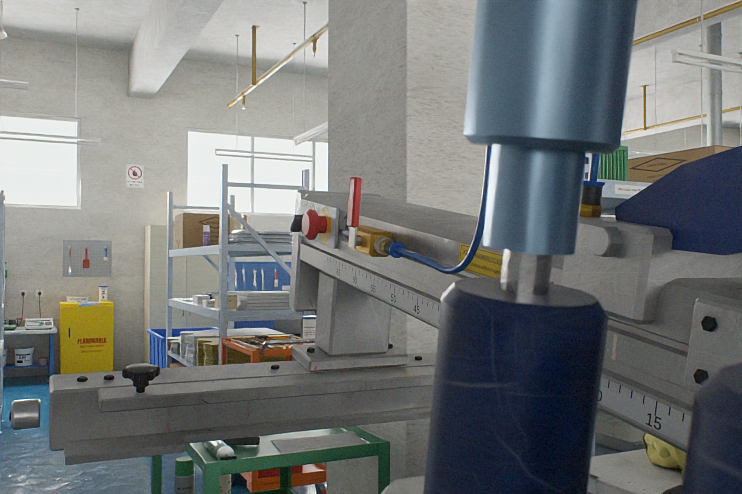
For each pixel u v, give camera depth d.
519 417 0.164
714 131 7.386
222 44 8.853
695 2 6.203
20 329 8.217
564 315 0.163
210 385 0.865
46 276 8.726
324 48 9.006
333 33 2.534
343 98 2.446
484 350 0.165
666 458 1.267
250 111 9.886
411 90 2.042
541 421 0.164
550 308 0.163
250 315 4.645
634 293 0.433
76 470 4.657
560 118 0.157
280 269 9.985
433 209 0.863
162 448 0.829
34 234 8.679
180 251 5.804
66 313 8.374
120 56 9.155
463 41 2.123
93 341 8.495
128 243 9.149
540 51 0.156
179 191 9.443
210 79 9.653
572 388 0.165
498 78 0.161
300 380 0.909
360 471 2.283
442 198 2.080
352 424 0.961
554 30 0.154
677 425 0.419
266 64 9.729
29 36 8.565
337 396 0.963
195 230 5.891
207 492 1.643
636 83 10.700
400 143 2.064
